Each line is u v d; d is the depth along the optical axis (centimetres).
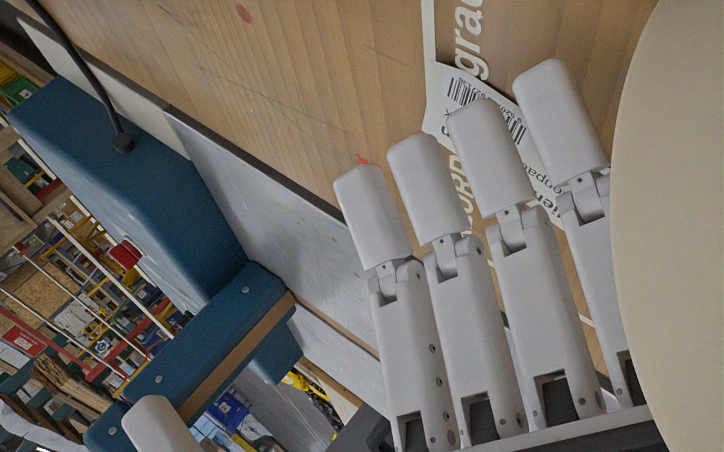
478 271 16.0
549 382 14.3
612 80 16.8
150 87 42.0
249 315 57.9
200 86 36.1
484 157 15.5
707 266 6.3
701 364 6.6
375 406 80.4
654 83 7.2
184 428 19.3
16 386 1291.4
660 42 7.4
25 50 452.1
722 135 6.2
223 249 58.8
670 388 7.1
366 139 28.1
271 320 61.5
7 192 382.4
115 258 60.5
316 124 30.2
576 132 14.4
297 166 35.8
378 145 27.8
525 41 17.7
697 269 6.4
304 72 27.1
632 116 7.4
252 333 59.7
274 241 51.3
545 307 14.4
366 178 17.4
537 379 14.4
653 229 6.8
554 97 14.5
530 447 12.6
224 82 33.5
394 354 16.5
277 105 31.4
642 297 7.1
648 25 7.9
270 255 55.7
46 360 1290.0
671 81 7.0
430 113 23.2
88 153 50.5
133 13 34.3
